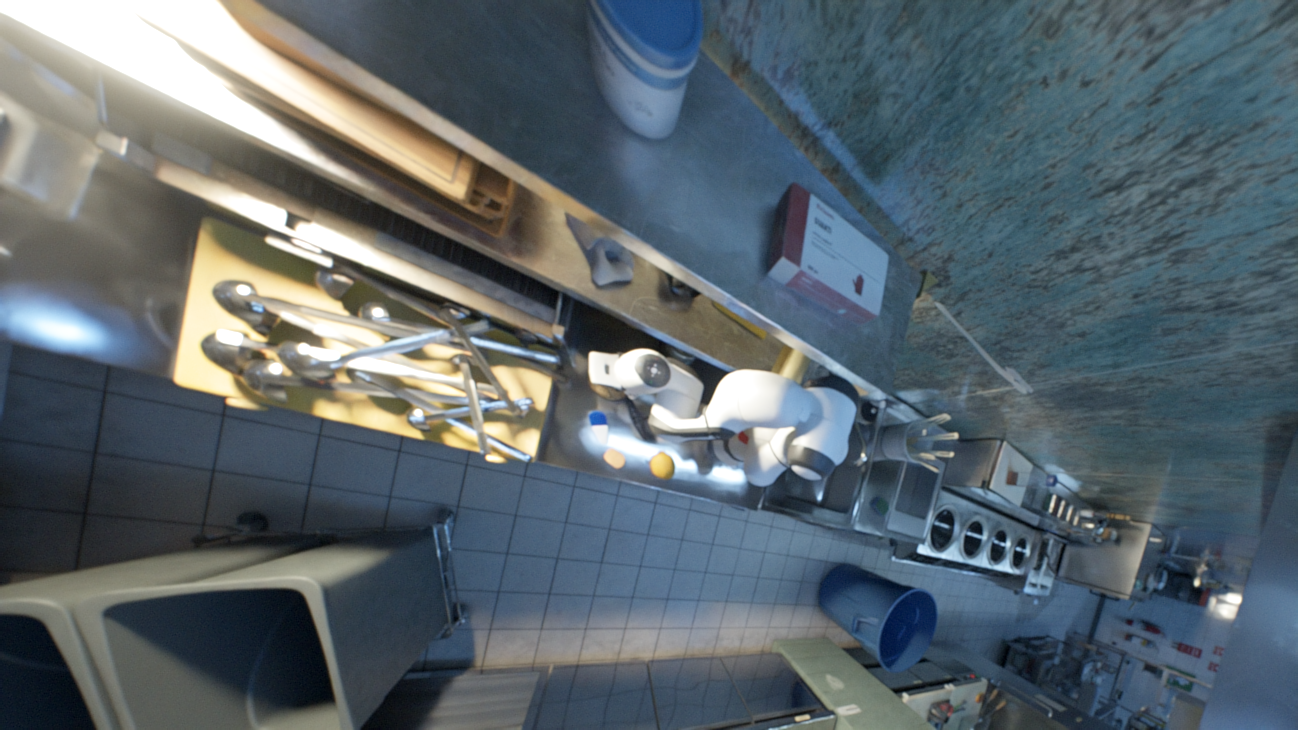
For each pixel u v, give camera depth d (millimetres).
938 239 685
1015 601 4874
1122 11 357
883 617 2039
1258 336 714
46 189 524
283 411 1157
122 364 581
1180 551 3860
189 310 596
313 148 482
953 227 650
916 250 725
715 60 490
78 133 529
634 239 464
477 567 1513
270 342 646
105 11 391
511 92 375
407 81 335
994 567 2627
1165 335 777
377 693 925
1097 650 6043
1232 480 1493
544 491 1597
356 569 886
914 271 751
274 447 1160
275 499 1181
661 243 479
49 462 957
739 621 2333
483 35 356
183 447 1066
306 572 797
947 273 765
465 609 1483
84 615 596
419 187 531
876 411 1572
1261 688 888
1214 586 5140
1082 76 411
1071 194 541
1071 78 415
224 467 1113
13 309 526
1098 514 2612
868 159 569
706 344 825
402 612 1059
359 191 523
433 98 346
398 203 532
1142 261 619
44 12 375
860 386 766
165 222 579
